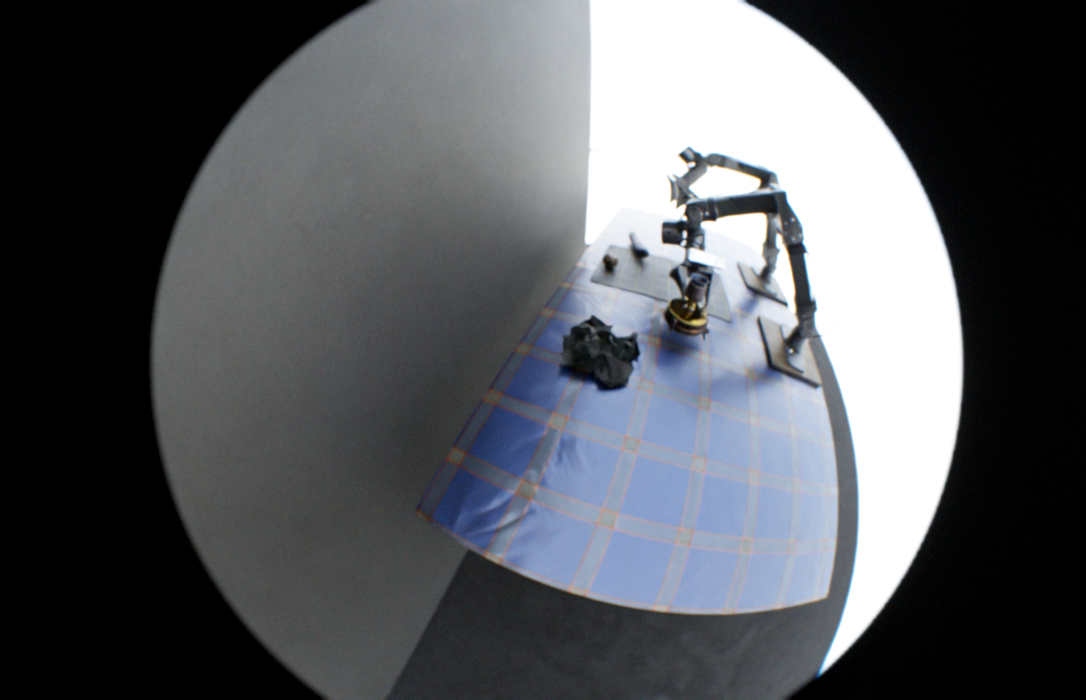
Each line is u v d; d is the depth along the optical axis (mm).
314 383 229
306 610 128
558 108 498
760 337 594
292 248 150
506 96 321
